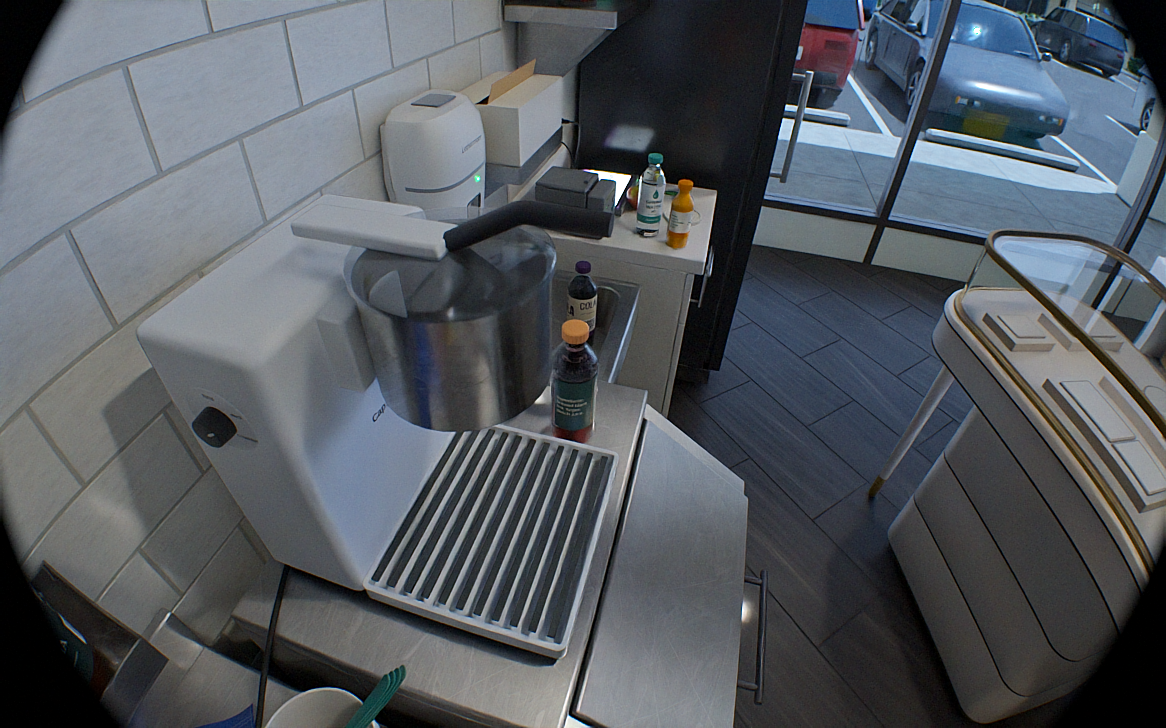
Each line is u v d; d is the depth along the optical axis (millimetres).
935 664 1358
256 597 562
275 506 482
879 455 1967
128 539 462
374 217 423
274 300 407
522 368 418
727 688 648
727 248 1815
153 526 491
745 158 1622
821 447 1993
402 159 749
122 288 427
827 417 2118
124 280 427
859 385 2273
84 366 401
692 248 1332
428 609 532
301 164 619
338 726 501
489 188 1060
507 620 546
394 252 402
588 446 710
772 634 1442
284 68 558
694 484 826
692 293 1956
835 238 3085
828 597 1528
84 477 410
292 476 432
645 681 584
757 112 1533
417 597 560
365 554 550
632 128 1658
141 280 444
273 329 380
